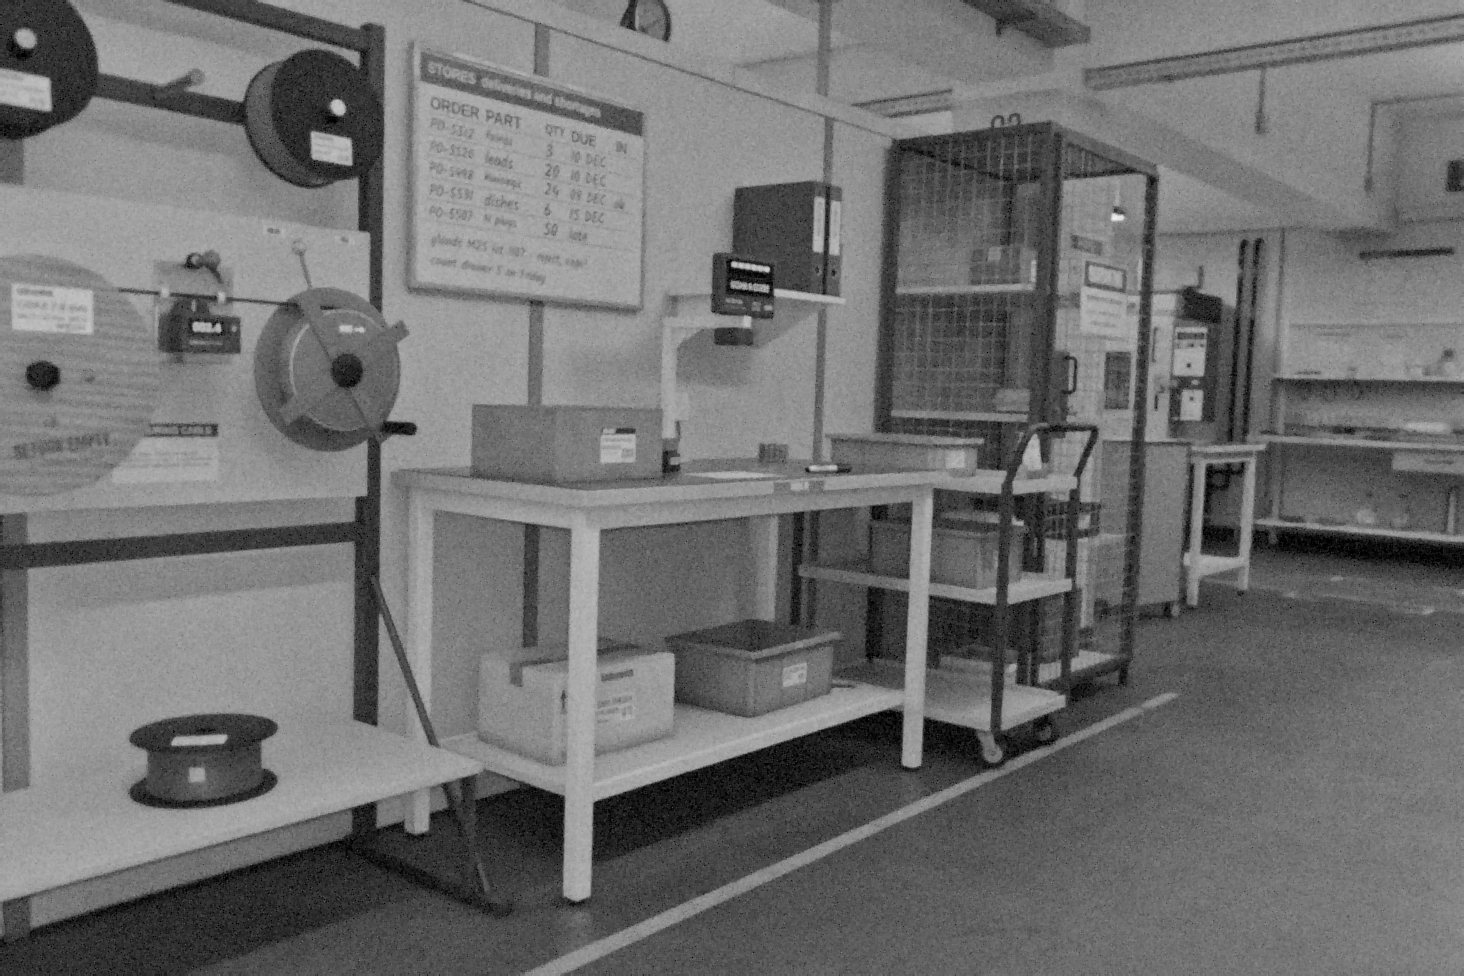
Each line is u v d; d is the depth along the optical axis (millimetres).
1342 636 5849
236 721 2345
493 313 3062
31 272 1977
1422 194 9000
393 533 2885
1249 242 9775
